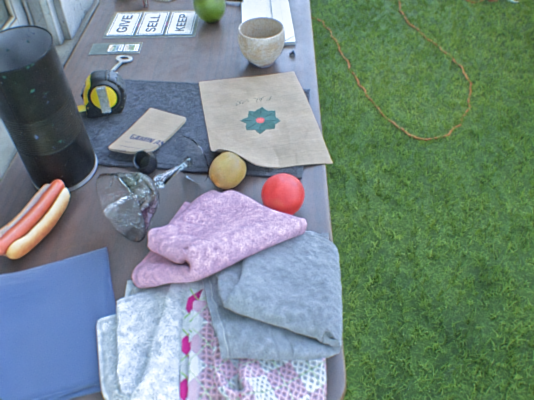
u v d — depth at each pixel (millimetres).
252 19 968
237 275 563
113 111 865
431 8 2719
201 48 1027
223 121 844
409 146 1947
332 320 513
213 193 712
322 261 600
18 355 557
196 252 545
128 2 1189
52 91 648
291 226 609
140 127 835
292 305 517
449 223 1669
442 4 2740
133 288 616
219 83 924
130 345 535
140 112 872
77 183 745
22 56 694
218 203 676
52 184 701
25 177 771
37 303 603
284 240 614
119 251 663
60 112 671
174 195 733
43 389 529
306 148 789
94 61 1006
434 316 1418
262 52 924
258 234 583
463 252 1575
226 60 991
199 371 492
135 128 833
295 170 756
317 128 824
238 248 567
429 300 1455
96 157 788
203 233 619
